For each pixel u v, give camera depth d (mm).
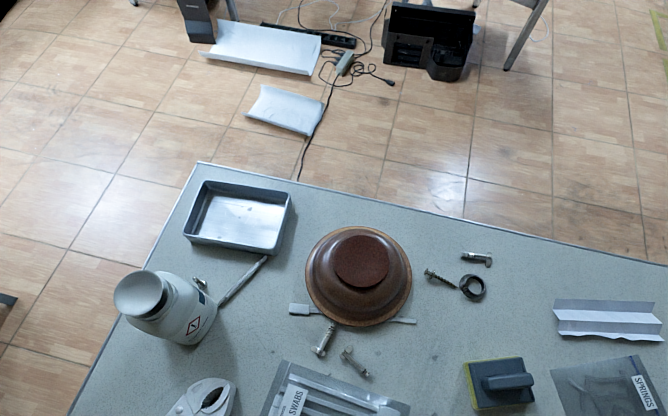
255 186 386
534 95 1605
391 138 1478
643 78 1669
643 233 1321
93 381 320
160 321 271
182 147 1433
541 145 1485
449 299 362
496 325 352
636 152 1482
